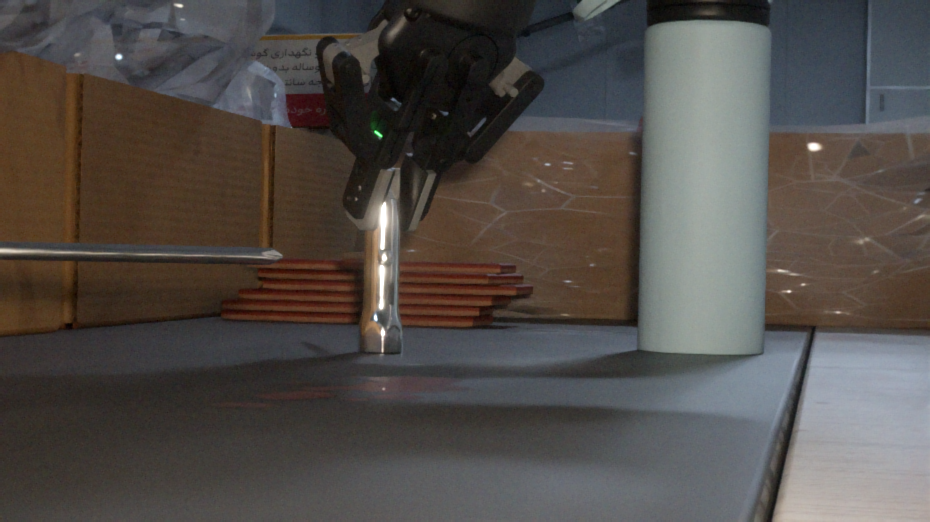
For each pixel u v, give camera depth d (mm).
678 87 971
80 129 1104
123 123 1169
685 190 969
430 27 851
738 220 969
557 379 742
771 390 706
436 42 858
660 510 358
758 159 977
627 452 465
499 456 449
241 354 873
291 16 12053
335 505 354
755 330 978
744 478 414
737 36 967
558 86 14500
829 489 397
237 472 404
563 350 981
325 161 1650
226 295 1390
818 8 14049
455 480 398
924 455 474
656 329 979
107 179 1145
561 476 410
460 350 957
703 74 966
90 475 393
